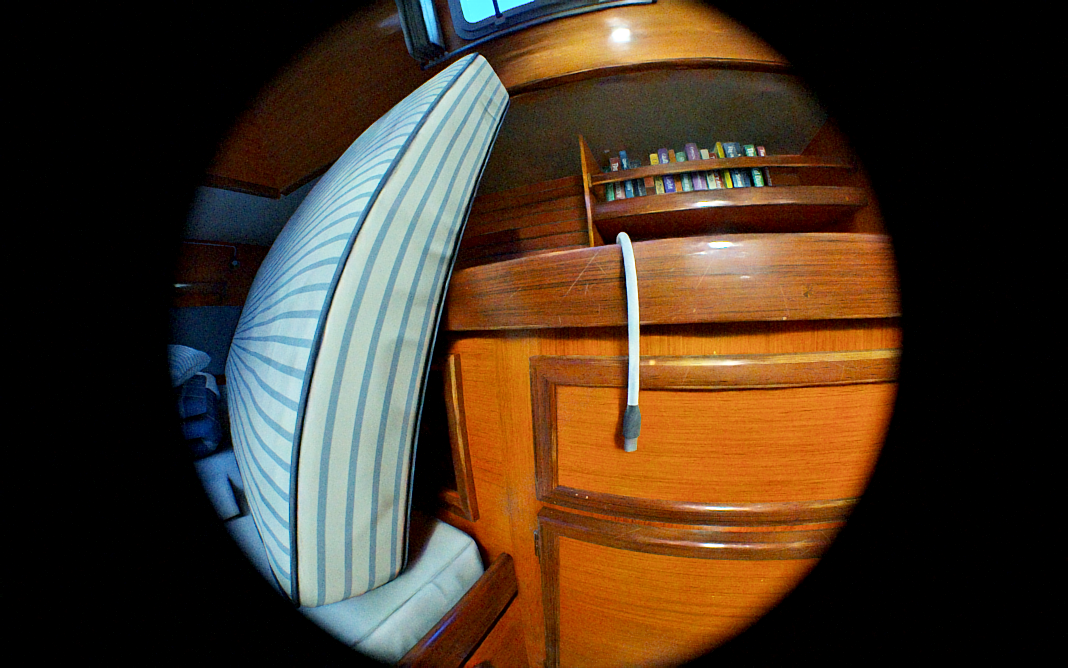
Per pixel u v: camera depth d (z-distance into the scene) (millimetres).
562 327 217
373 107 546
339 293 155
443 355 285
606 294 197
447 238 247
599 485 210
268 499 115
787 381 135
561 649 237
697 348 183
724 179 554
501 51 441
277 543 101
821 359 122
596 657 211
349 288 159
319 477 125
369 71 482
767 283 142
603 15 346
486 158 312
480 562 259
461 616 181
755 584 136
